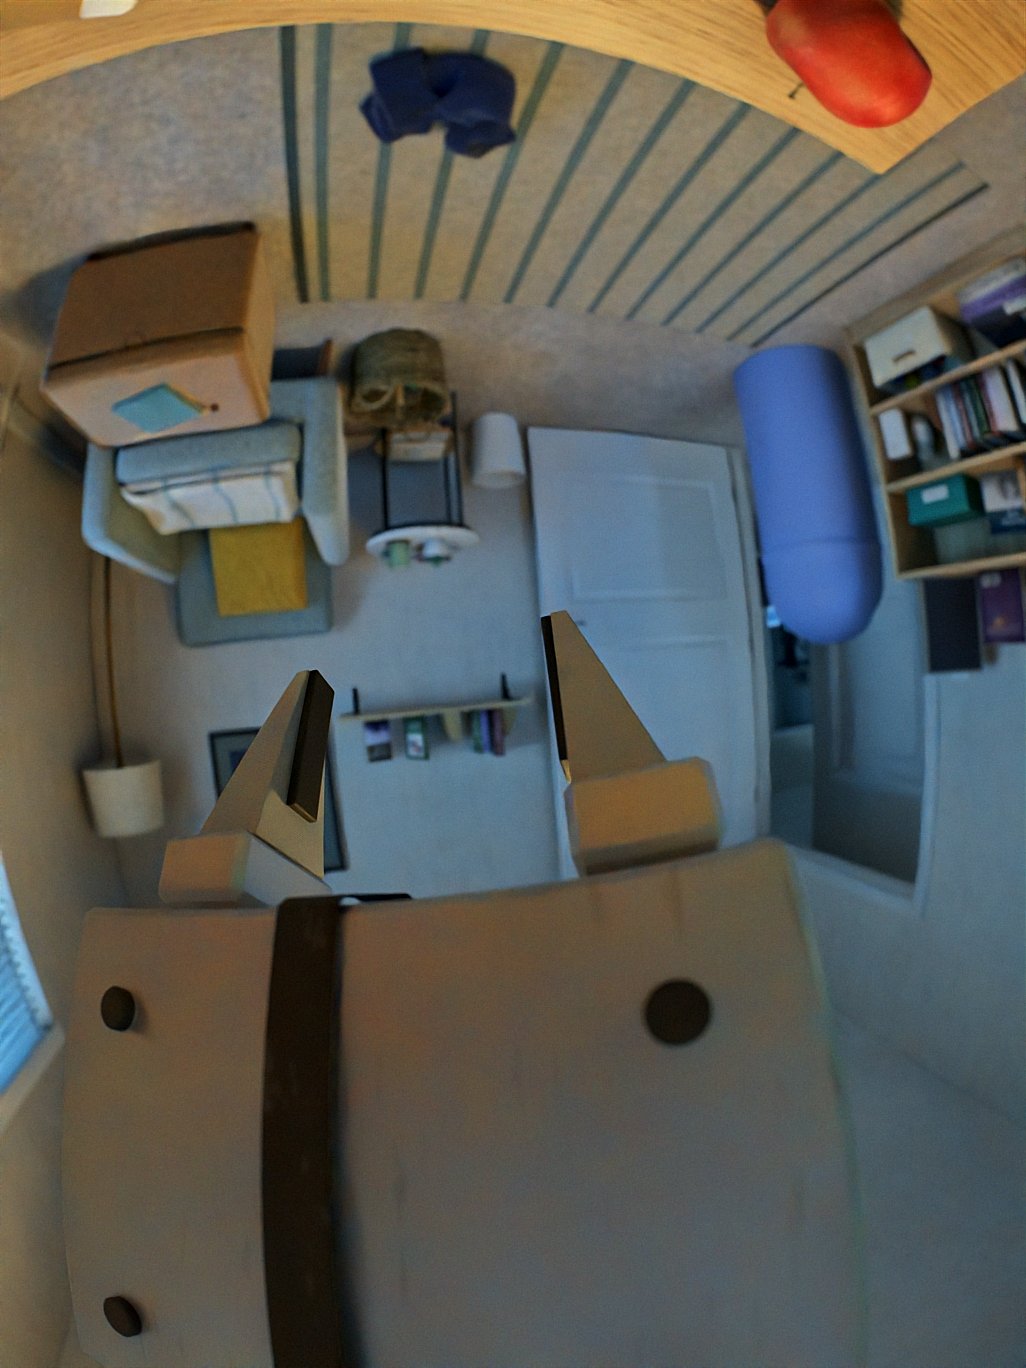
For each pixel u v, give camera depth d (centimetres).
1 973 102.9
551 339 158.0
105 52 6.5
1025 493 94.6
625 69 53.7
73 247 69.3
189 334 82.5
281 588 190.0
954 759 149.2
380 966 5.1
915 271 99.4
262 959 5.3
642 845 6.4
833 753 372.9
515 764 243.9
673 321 145.8
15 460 124.8
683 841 6.3
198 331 82.5
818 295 122.0
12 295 72.9
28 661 141.9
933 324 105.7
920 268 97.3
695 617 250.3
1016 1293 36.8
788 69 11.5
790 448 160.9
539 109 64.8
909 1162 104.5
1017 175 49.0
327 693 11.3
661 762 7.3
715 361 171.5
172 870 7.6
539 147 75.6
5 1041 91.8
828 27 6.7
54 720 158.0
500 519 239.2
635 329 152.2
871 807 336.9
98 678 194.0
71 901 149.6
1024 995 110.2
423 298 128.7
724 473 254.1
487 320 144.3
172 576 185.2
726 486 254.4
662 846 6.4
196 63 38.0
